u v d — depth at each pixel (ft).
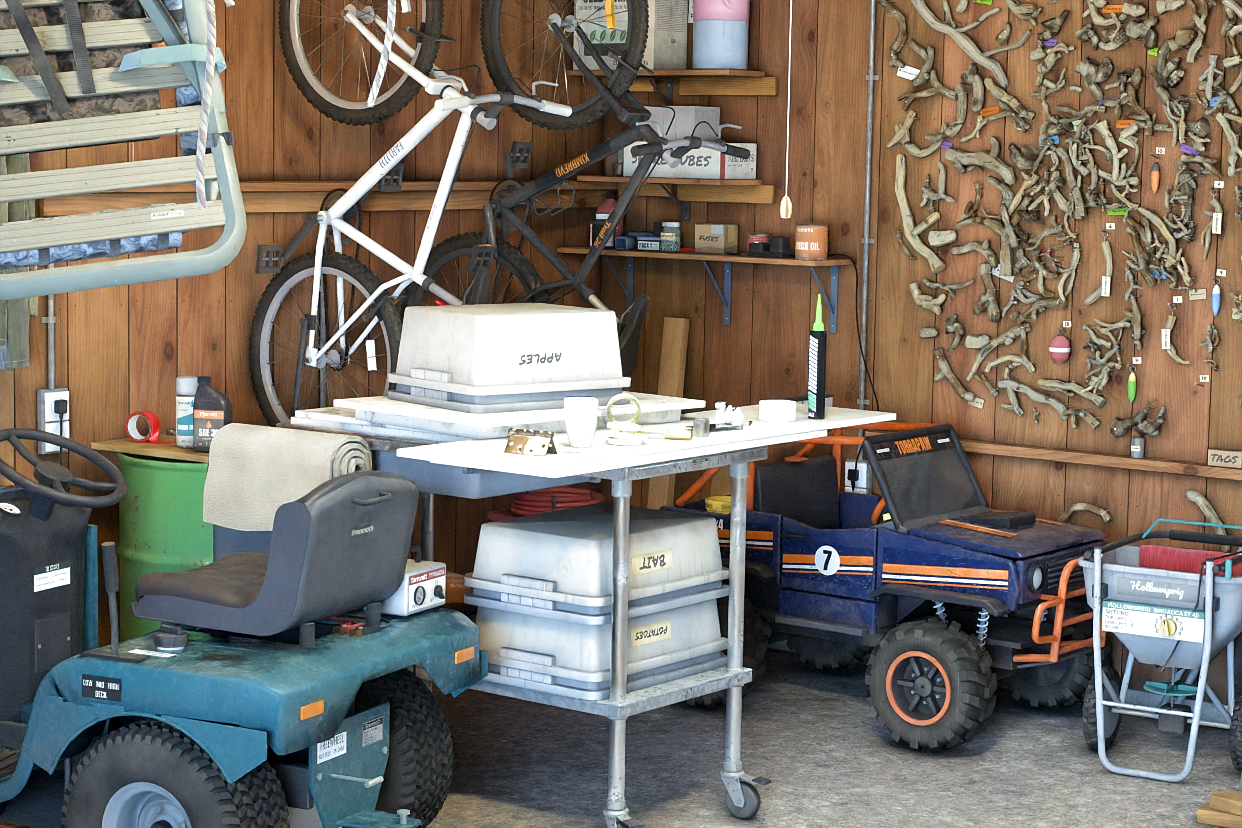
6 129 14.605
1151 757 23.645
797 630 25.568
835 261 26.948
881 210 27.058
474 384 20.333
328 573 17.938
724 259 27.383
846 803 21.792
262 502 20.911
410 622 18.993
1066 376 25.793
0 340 21.904
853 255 27.327
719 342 28.567
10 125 14.713
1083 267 25.574
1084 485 25.755
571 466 18.861
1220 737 24.505
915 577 24.041
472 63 27.467
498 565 20.469
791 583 24.980
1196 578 22.542
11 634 19.280
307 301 25.736
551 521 20.814
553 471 18.611
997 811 21.618
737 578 21.011
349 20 23.681
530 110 25.076
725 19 27.414
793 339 27.914
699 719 24.876
